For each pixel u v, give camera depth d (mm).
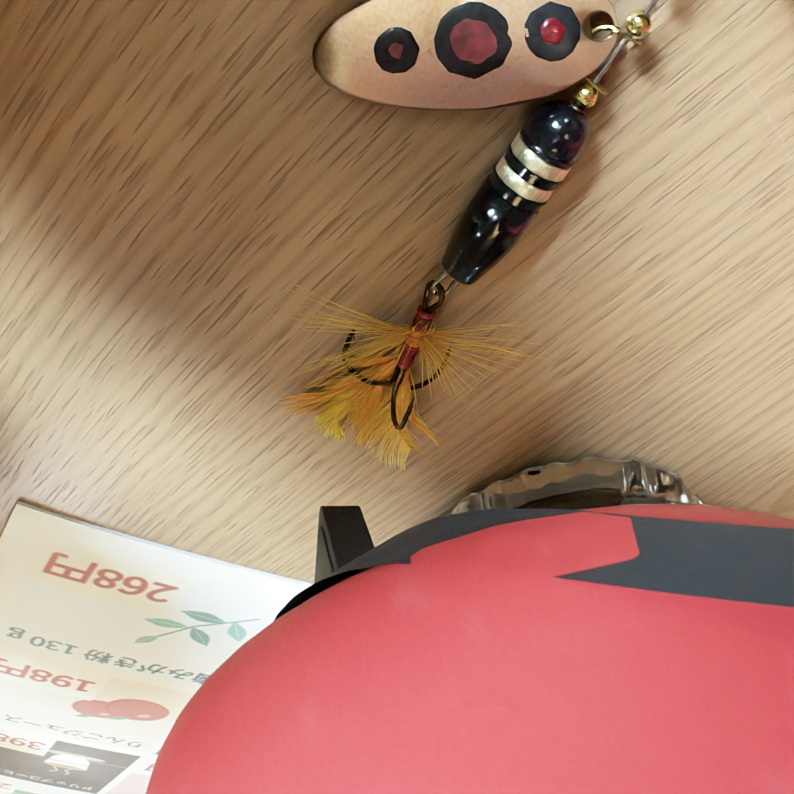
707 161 137
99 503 169
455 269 133
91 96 106
